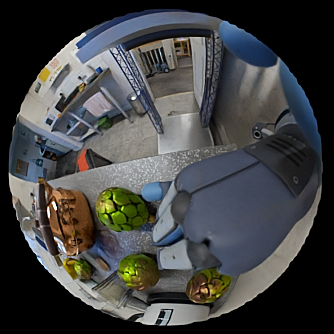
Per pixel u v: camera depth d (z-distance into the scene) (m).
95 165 0.839
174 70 1.664
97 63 0.524
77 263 0.104
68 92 0.688
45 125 0.694
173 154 0.160
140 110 1.315
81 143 1.635
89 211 0.166
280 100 0.149
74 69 0.407
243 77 0.320
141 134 1.315
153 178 0.158
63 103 0.615
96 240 0.155
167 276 0.106
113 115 1.586
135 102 1.143
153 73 1.733
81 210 0.146
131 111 1.516
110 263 0.133
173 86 1.462
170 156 0.160
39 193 0.062
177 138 0.967
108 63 0.599
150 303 0.061
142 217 0.114
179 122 1.009
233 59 0.281
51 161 1.965
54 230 0.073
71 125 1.164
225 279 0.053
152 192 0.074
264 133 0.070
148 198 0.075
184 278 0.099
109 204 0.092
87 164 0.797
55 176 2.041
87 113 1.306
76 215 0.127
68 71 0.365
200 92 0.940
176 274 0.105
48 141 1.101
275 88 0.139
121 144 1.366
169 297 0.071
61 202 0.110
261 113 0.328
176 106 1.304
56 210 0.093
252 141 0.496
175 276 0.104
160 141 1.004
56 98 0.617
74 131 1.459
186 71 1.557
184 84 1.419
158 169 0.160
